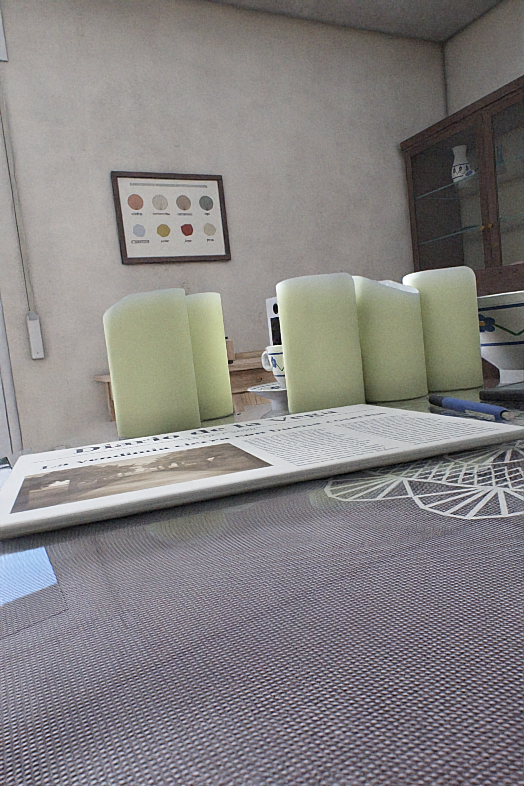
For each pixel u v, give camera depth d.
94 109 2.722
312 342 0.524
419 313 0.574
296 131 3.218
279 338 2.537
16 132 2.573
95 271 2.743
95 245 2.740
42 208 2.630
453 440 0.313
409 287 0.606
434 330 0.599
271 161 3.152
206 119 2.976
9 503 0.277
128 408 0.496
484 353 0.705
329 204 3.329
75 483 0.307
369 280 0.558
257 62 3.098
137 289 2.836
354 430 0.378
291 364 0.541
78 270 2.708
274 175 3.163
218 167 3.013
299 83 3.218
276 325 2.546
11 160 2.532
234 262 3.068
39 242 2.628
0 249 2.556
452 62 3.630
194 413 0.516
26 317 2.583
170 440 0.420
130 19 2.788
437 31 3.519
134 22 2.797
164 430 0.494
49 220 2.644
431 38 3.596
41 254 2.633
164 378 0.492
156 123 2.858
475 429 0.337
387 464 0.299
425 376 0.582
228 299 3.058
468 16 3.389
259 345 3.149
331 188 3.333
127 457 0.369
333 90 3.321
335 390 0.527
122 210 2.784
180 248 2.921
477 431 0.330
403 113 3.555
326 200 3.320
